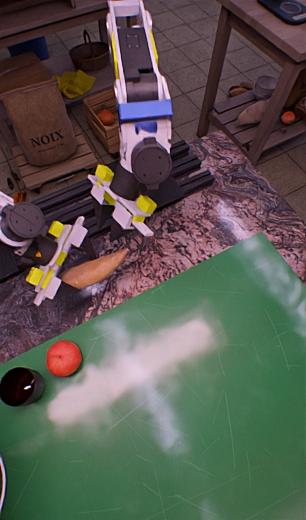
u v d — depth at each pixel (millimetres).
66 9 1544
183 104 2326
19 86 1881
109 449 655
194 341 758
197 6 2993
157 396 703
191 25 2832
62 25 1607
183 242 883
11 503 612
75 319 784
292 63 1235
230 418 682
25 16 1515
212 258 860
